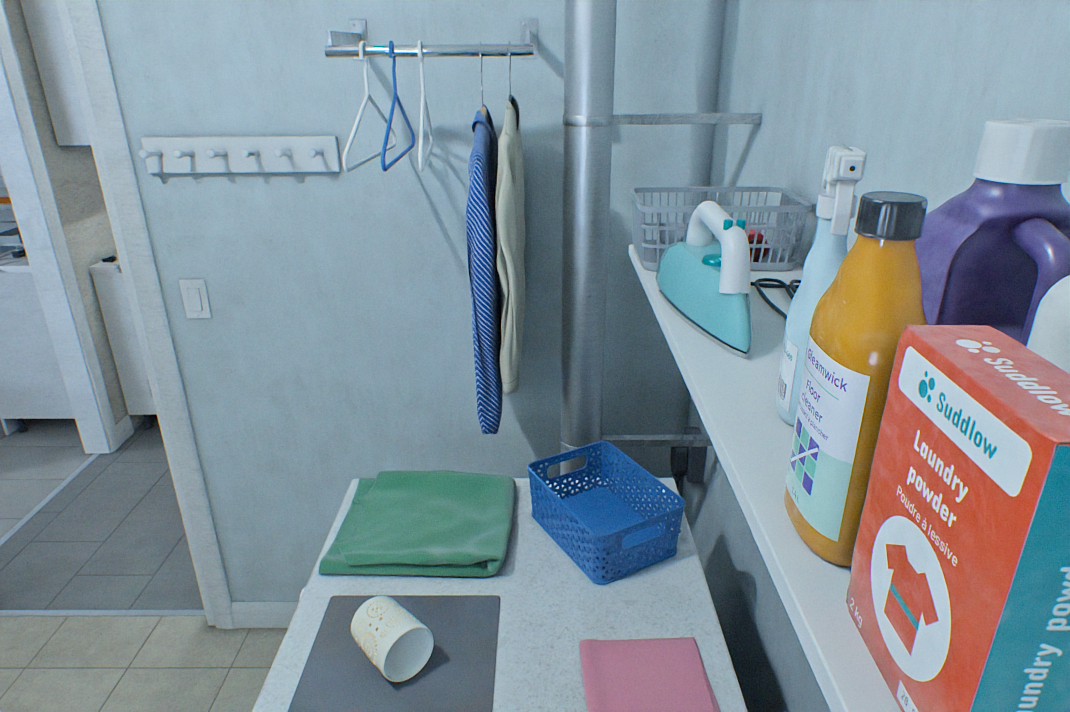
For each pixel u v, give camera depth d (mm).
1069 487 284
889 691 411
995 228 522
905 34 872
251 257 1962
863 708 400
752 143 1498
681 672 1089
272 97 1798
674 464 1966
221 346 2068
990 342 372
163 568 2761
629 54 1755
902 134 880
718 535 1798
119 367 3613
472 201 1393
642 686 1066
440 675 1089
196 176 1876
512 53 1498
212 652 2373
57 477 3356
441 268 1973
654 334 2048
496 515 1419
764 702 1434
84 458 3512
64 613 2540
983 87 720
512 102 1588
